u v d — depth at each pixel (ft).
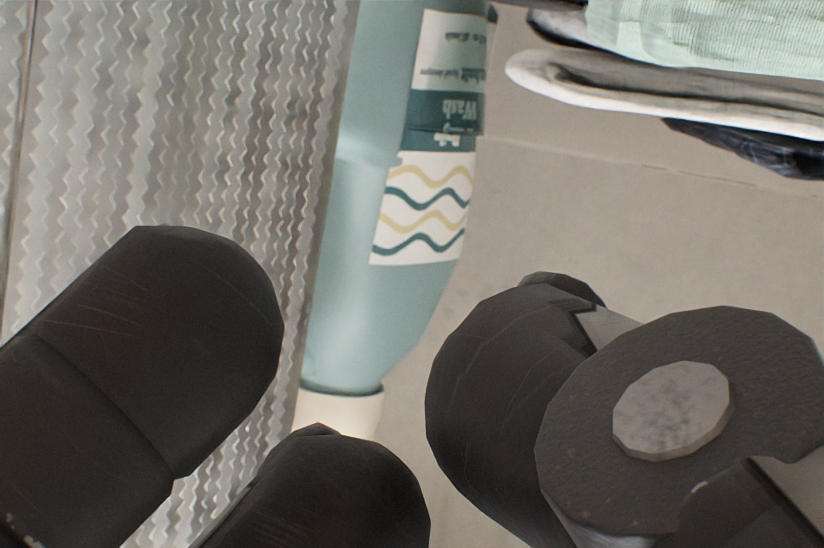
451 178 2.146
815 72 0.552
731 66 0.571
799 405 0.244
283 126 1.291
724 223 2.684
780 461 0.236
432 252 2.154
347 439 0.330
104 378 0.265
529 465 0.284
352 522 0.311
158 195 1.166
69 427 0.261
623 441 0.258
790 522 0.222
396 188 2.032
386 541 0.314
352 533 0.310
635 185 2.698
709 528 0.230
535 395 0.289
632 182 2.698
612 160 2.634
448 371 0.316
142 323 0.269
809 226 2.660
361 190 2.012
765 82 2.559
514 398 0.293
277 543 0.307
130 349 0.267
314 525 0.309
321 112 1.338
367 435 2.247
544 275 0.341
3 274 1.039
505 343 0.307
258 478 0.329
